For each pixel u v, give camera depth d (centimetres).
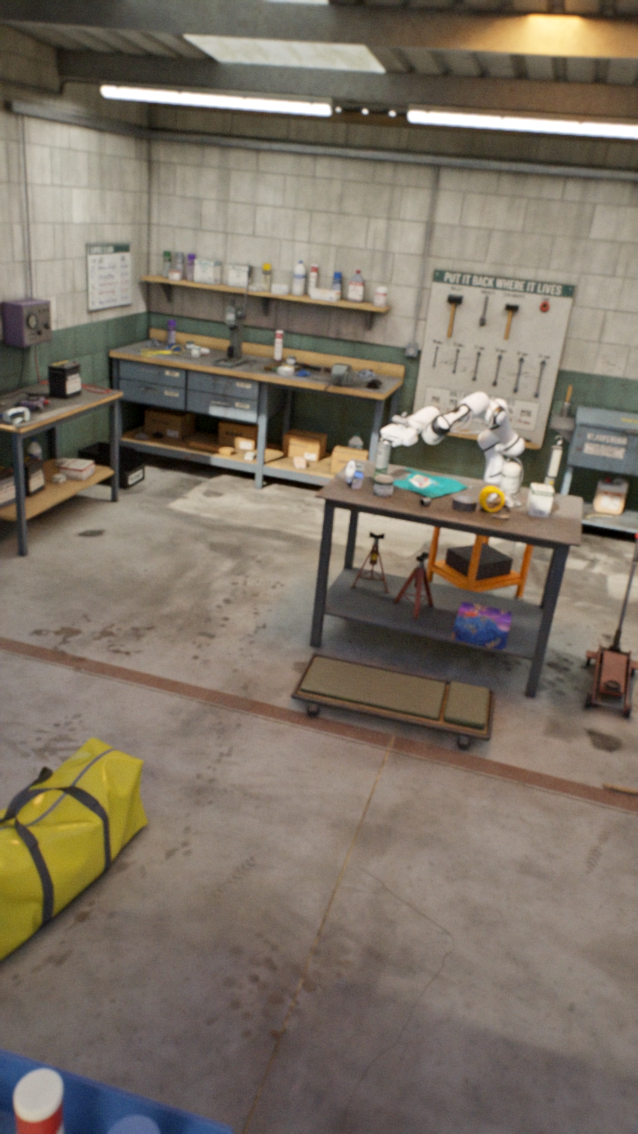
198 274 663.5
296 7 371.5
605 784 350.0
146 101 636.3
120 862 288.1
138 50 502.1
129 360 648.3
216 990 246.2
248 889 282.2
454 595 460.1
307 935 267.1
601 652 433.0
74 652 410.1
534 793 343.0
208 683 395.6
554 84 455.9
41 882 250.8
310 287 647.6
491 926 277.5
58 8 401.1
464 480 444.7
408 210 614.6
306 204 634.0
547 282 603.0
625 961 270.0
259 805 320.8
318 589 423.4
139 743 349.0
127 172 630.0
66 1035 229.7
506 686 418.2
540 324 614.5
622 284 591.6
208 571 509.5
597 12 339.3
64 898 261.3
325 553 414.8
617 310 598.6
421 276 625.2
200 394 641.3
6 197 506.9
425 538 593.9
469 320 627.9
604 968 266.6
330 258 643.2
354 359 663.9
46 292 562.8
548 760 364.7
